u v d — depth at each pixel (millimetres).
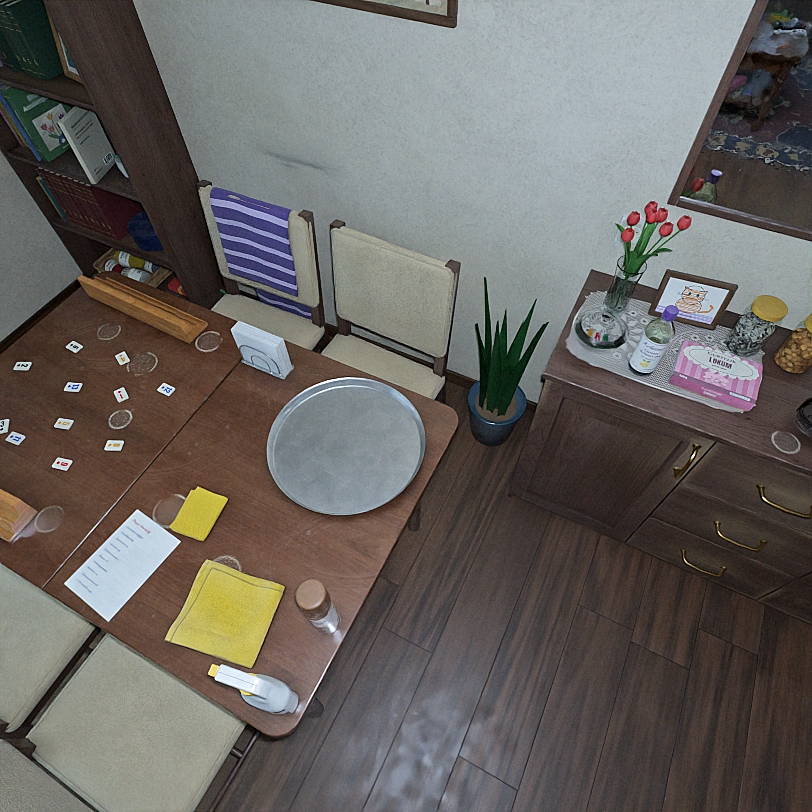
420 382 1829
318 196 1952
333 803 1580
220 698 1062
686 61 1148
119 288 1658
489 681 1752
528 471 1862
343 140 1715
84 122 1945
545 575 1940
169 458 1367
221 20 1591
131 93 1788
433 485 2147
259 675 988
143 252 2330
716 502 1516
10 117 2093
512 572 1948
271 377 1507
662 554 1867
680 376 1362
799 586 1636
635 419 1412
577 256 1639
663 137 1280
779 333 1484
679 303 1476
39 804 1023
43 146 2099
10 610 1435
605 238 1550
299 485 1316
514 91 1358
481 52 1325
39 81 1821
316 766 1631
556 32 1219
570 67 1259
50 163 2135
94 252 2718
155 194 2023
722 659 1776
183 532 1240
